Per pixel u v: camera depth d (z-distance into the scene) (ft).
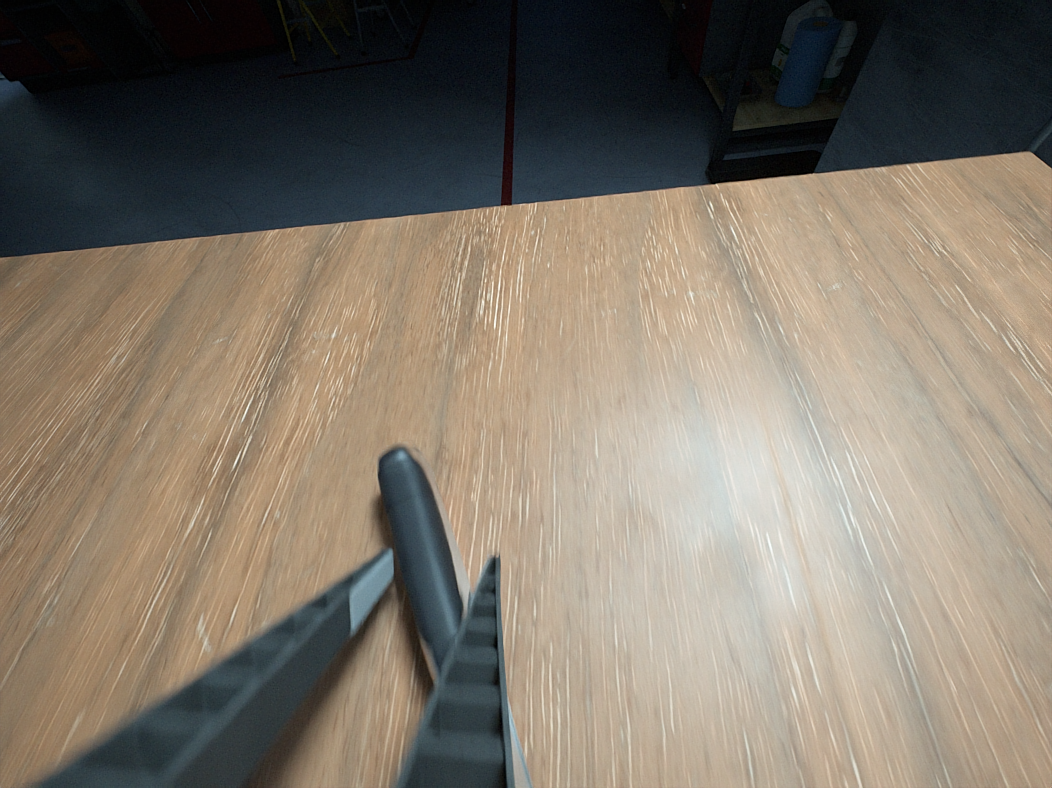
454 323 0.957
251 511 0.755
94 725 0.599
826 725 0.510
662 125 6.657
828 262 0.928
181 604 0.679
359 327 0.985
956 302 0.830
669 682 0.551
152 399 0.934
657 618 0.592
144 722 0.297
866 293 0.869
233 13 9.984
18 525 0.795
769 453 0.705
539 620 0.607
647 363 0.835
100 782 0.253
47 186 8.019
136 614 0.678
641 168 6.061
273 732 0.348
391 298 1.028
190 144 8.335
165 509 0.778
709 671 0.552
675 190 1.138
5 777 0.577
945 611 0.559
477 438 0.785
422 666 0.593
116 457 0.857
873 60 2.764
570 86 7.814
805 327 0.839
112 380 0.982
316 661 0.406
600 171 6.139
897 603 0.570
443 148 7.062
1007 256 0.880
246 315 1.055
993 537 0.600
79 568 0.733
